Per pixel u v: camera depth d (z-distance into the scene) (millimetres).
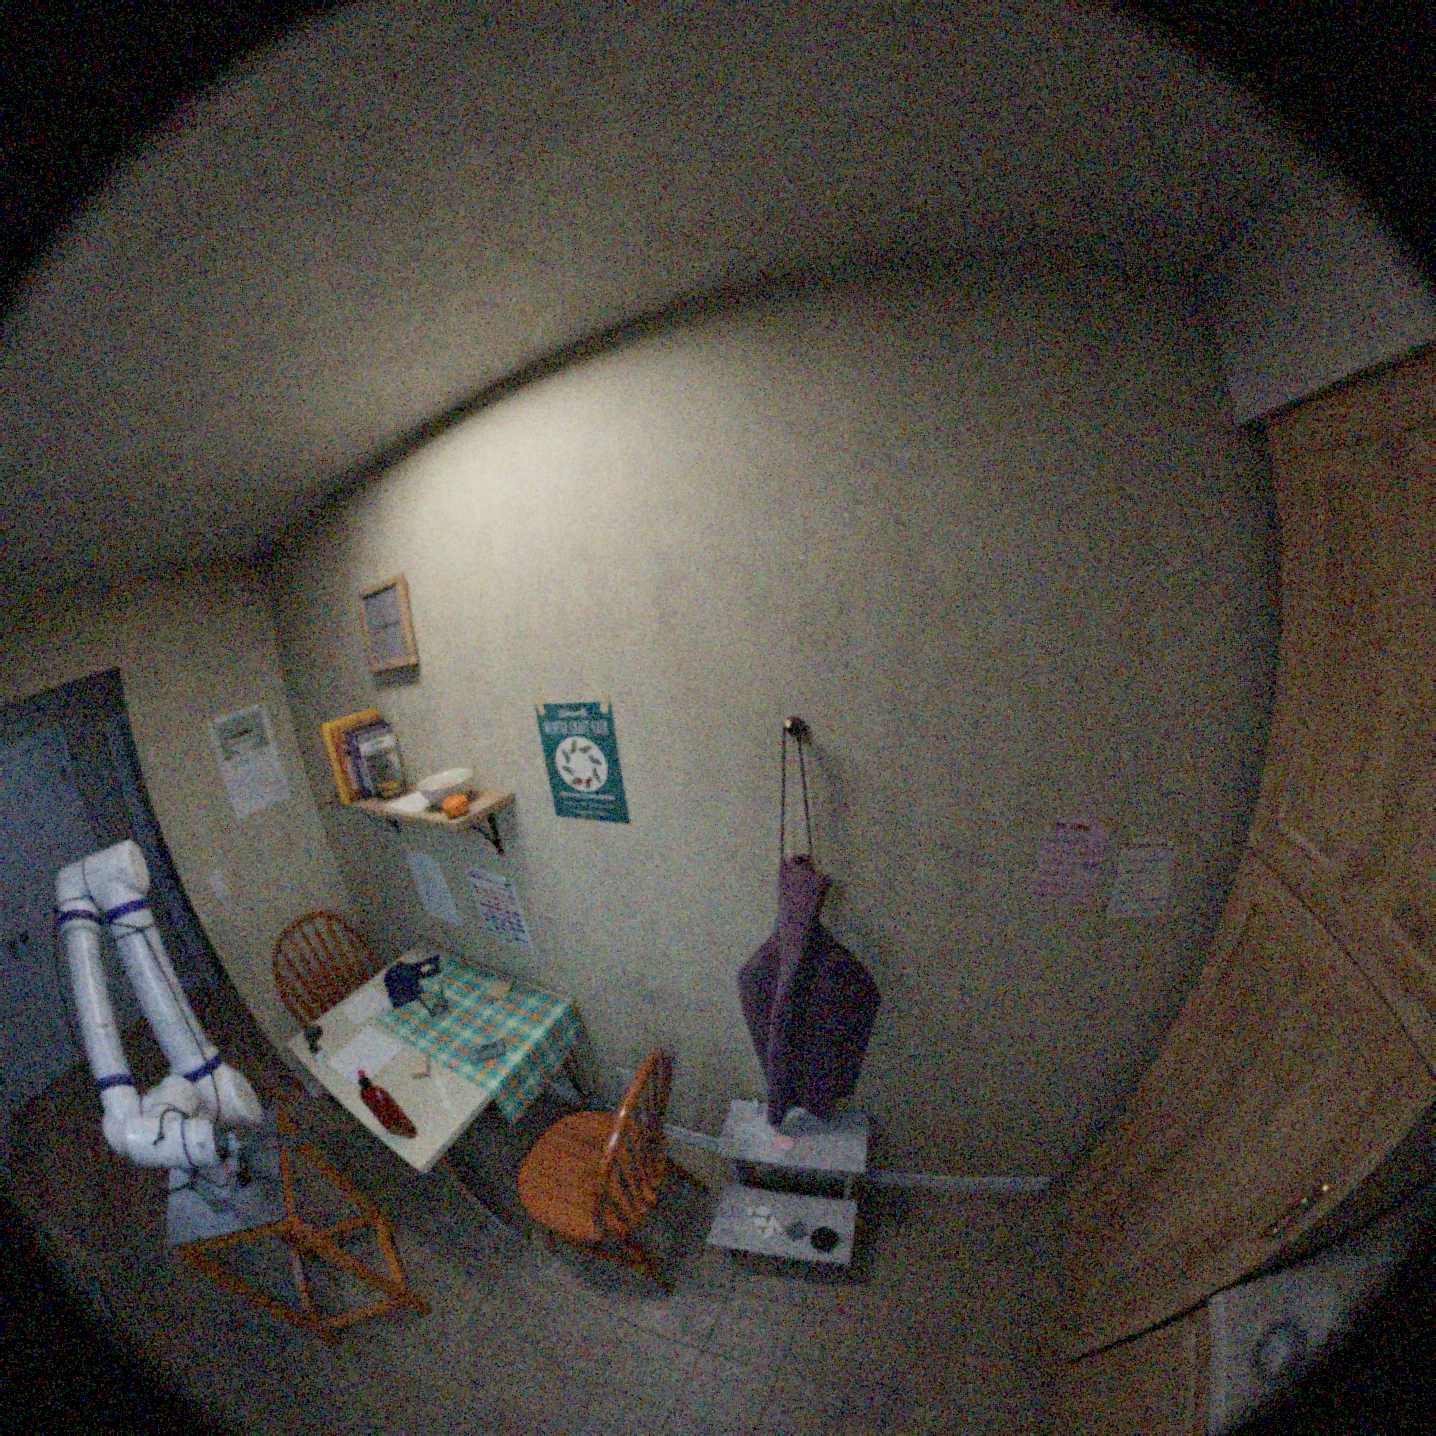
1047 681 682
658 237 470
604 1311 819
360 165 168
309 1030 1066
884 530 704
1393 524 160
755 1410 499
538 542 927
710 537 805
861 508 705
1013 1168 1017
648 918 1134
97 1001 351
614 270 538
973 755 762
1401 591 174
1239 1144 333
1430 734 152
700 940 1098
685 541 823
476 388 830
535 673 1029
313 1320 432
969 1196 1078
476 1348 607
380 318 476
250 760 1434
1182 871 661
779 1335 738
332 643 1326
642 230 448
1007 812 767
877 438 658
